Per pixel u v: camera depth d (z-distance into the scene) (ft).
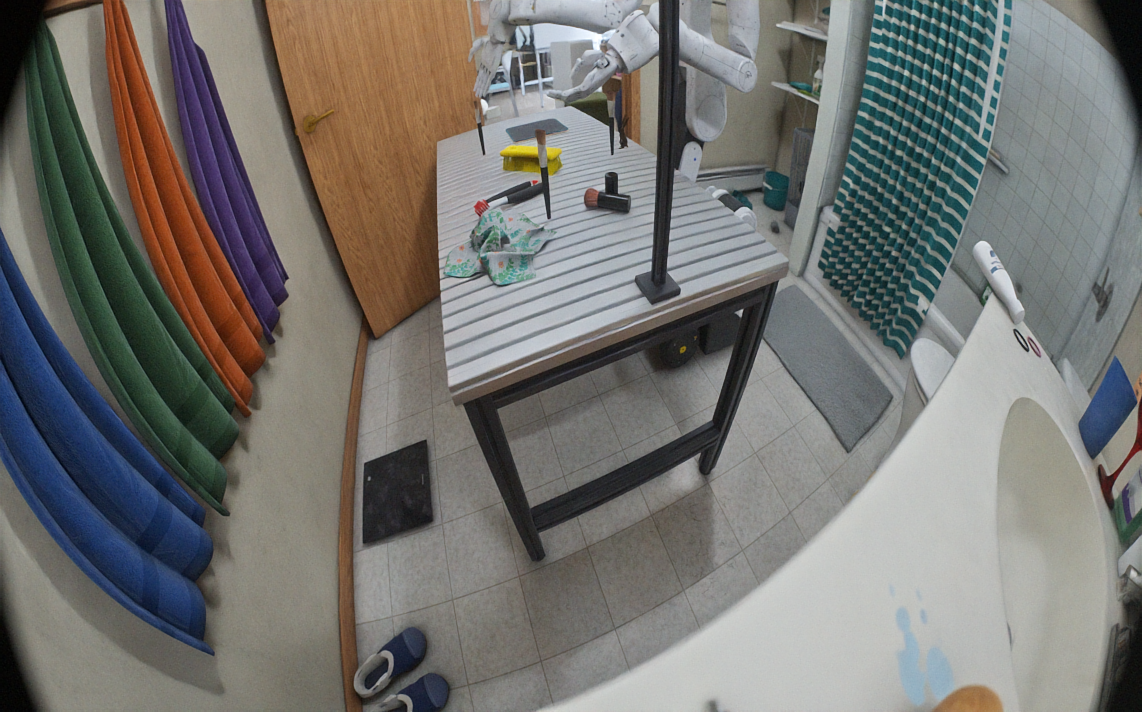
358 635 2.741
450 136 4.795
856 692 0.339
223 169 1.692
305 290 3.565
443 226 2.594
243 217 2.023
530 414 4.348
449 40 3.966
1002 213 2.242
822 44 4.889
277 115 2.897
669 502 3.500
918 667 0.310
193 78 1.108
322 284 4.093
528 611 2.955
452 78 4.323
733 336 4.439
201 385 1.357
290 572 2.139
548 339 1.686
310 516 2.728
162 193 1.000
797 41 5.486
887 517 0.508
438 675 2.499
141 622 0.532
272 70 2.642
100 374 0.587
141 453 0.771
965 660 0.257
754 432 3.872
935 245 2.737
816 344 4.585
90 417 0.444
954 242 2.467
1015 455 0.637
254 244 2.207
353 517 3.579
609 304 1.810
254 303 2.152
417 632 2.720
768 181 7.090
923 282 3.110
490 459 2.016
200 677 0.805
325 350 3.905
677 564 3.098
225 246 1.769
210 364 1.530
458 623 2.890
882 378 4.065
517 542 3.383
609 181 2.428
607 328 1.727
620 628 2.799
